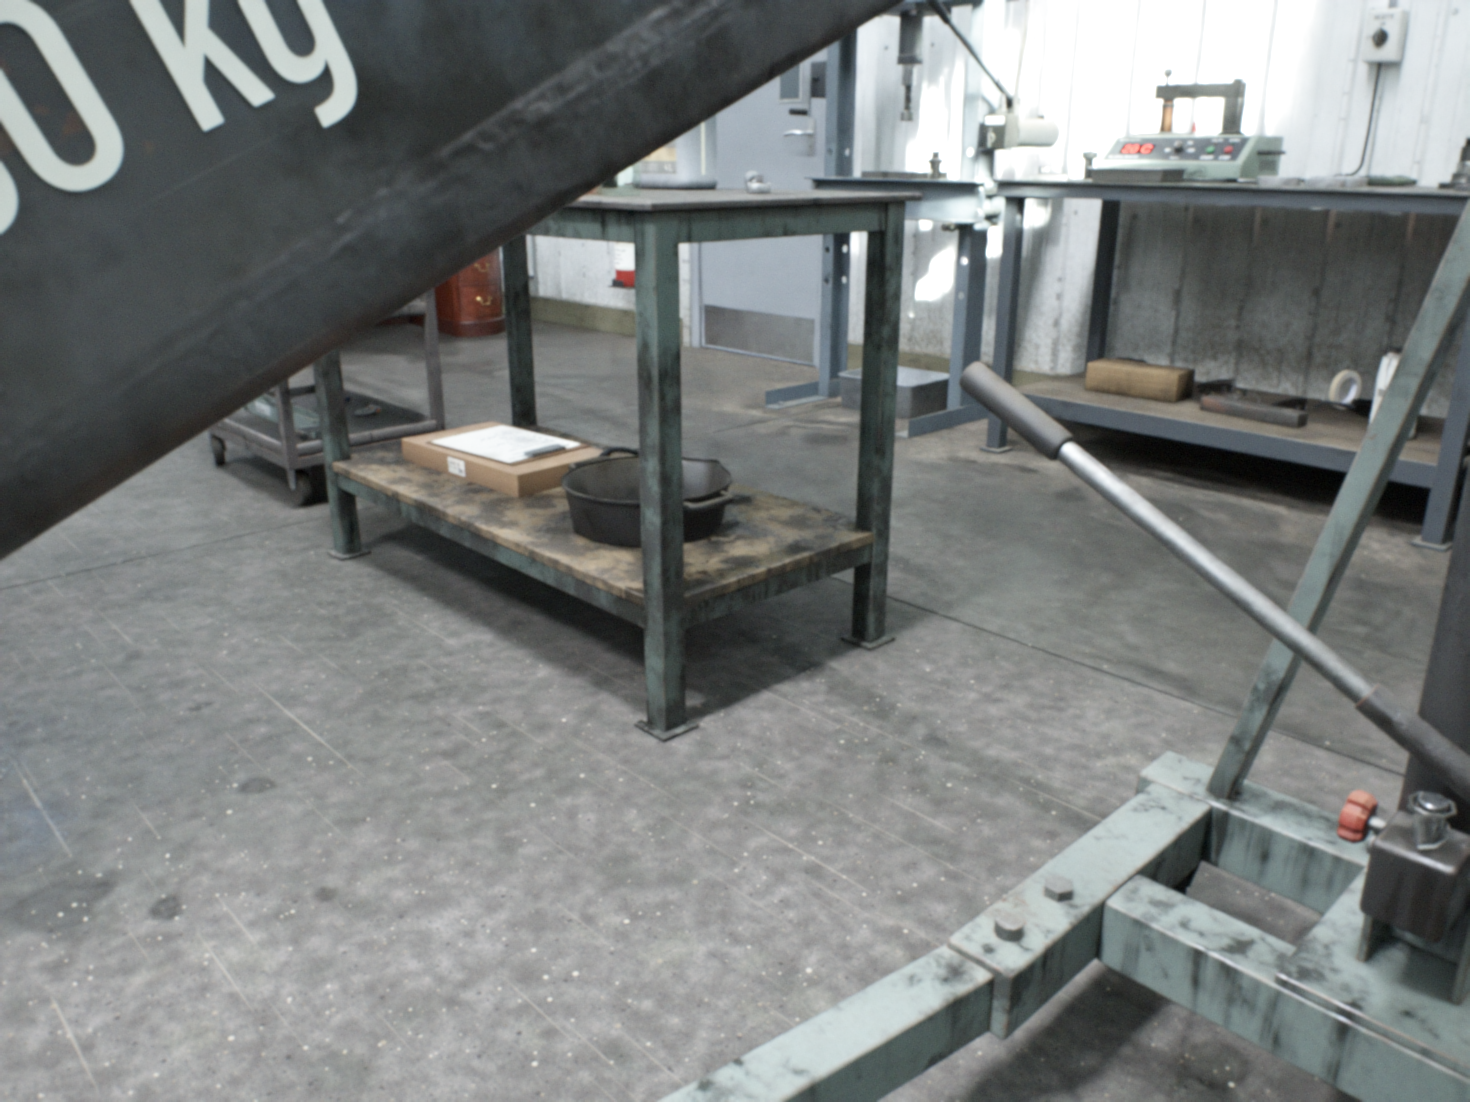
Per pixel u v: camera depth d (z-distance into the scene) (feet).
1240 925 3.571
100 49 0.374
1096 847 3.979
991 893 4.833
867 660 7.081
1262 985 3.338
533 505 7.551
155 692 6.636
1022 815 5.408
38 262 0.377
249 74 0.408
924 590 8.222
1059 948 3.547
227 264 0.420
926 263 14.941
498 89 0.479
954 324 12.989
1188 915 3.622
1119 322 13.132
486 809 5.458
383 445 10.390
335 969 4.367
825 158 13.809
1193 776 4.425
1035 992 3.503
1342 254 11.192
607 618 7.723
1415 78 10.358
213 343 0.424
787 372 16.496
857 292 15.912
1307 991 3.238
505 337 19.712
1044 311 13.822
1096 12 12.453
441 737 6.136
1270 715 4.080
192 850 5.115
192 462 11.675
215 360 0.426
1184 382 11.241
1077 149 13.006
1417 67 10.325
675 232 5.336
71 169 0.376
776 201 5.649
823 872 4.980
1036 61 13.120
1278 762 5.870
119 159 0.385
